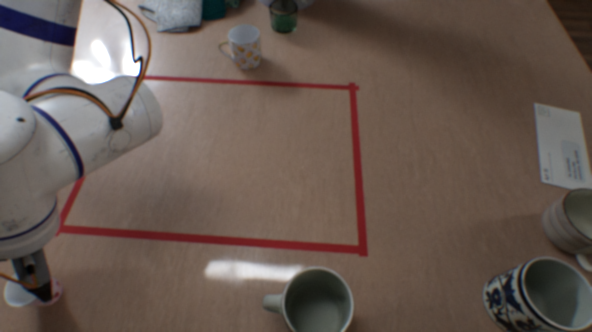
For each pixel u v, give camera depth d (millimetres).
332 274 468
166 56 892
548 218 582
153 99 439
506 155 703
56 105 357
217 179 679
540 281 524
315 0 1028
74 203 653
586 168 680
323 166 693
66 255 596
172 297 555
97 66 875
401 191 659
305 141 730
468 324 526
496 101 788
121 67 871
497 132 737
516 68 850
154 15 984
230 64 871
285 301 475
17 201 320
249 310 542
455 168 686
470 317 532
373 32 937
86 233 619
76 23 440
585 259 554
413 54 884
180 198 657
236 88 822
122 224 628
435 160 698
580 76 832
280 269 578
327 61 872
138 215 638
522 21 959
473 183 666
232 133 744
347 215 632
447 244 598
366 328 525
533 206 637
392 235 609
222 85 828
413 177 676
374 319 532
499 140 724
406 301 547
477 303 543
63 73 420
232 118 769
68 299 555
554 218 566
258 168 693
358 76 840
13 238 351
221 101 799
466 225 618
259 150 718
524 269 460
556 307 503
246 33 847
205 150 720
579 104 780
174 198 657
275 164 698
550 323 423
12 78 399
